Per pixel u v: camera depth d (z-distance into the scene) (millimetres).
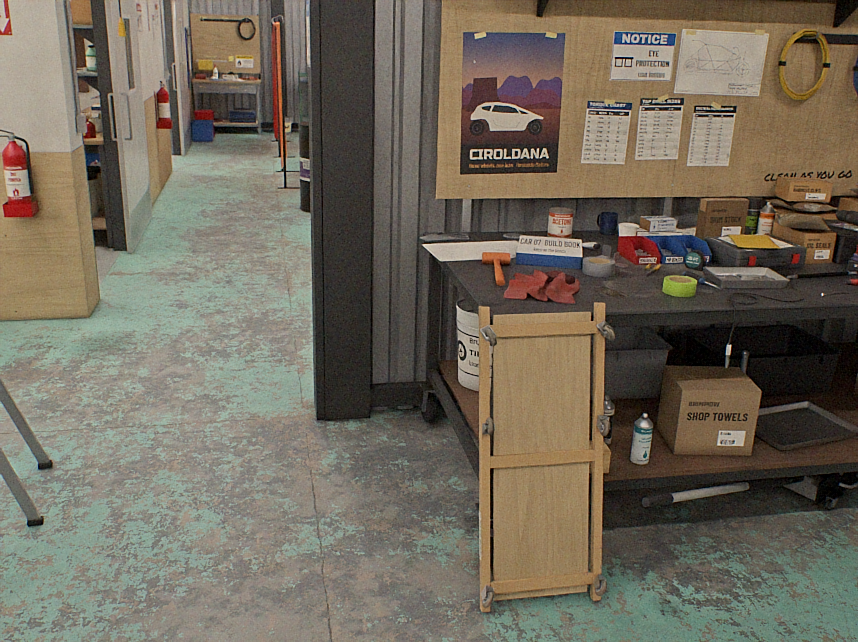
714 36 3840
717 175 4068
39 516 3216
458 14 3594
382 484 3580
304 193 8716
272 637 2667
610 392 3678
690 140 3982
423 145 3900
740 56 3895
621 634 2729
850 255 3524
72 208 5218
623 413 3567
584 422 2804
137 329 5284
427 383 4051
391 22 3675
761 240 3453
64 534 3165
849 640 2734
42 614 2738
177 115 11984
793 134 4075
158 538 3159
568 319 2749
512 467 2774
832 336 4657
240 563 3027
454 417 3526
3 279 5277
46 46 4905
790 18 3882
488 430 2658
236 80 14348
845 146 4149
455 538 3216
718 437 3209
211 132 13604
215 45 14548
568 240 3579
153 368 4700
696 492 3054
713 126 3981
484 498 2753
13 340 5042
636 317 2865
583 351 2773
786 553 3187
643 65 3821
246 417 4150
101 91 6642
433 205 3979
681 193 4063
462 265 3340
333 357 4041
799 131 4075
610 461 3162
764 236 3537
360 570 3009
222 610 2782
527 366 2741
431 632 2711
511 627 2745
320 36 3567
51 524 3225
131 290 6042
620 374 3652
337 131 3699
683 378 3244
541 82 3757
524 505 2798
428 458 3809
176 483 3538
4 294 5308
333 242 3857
